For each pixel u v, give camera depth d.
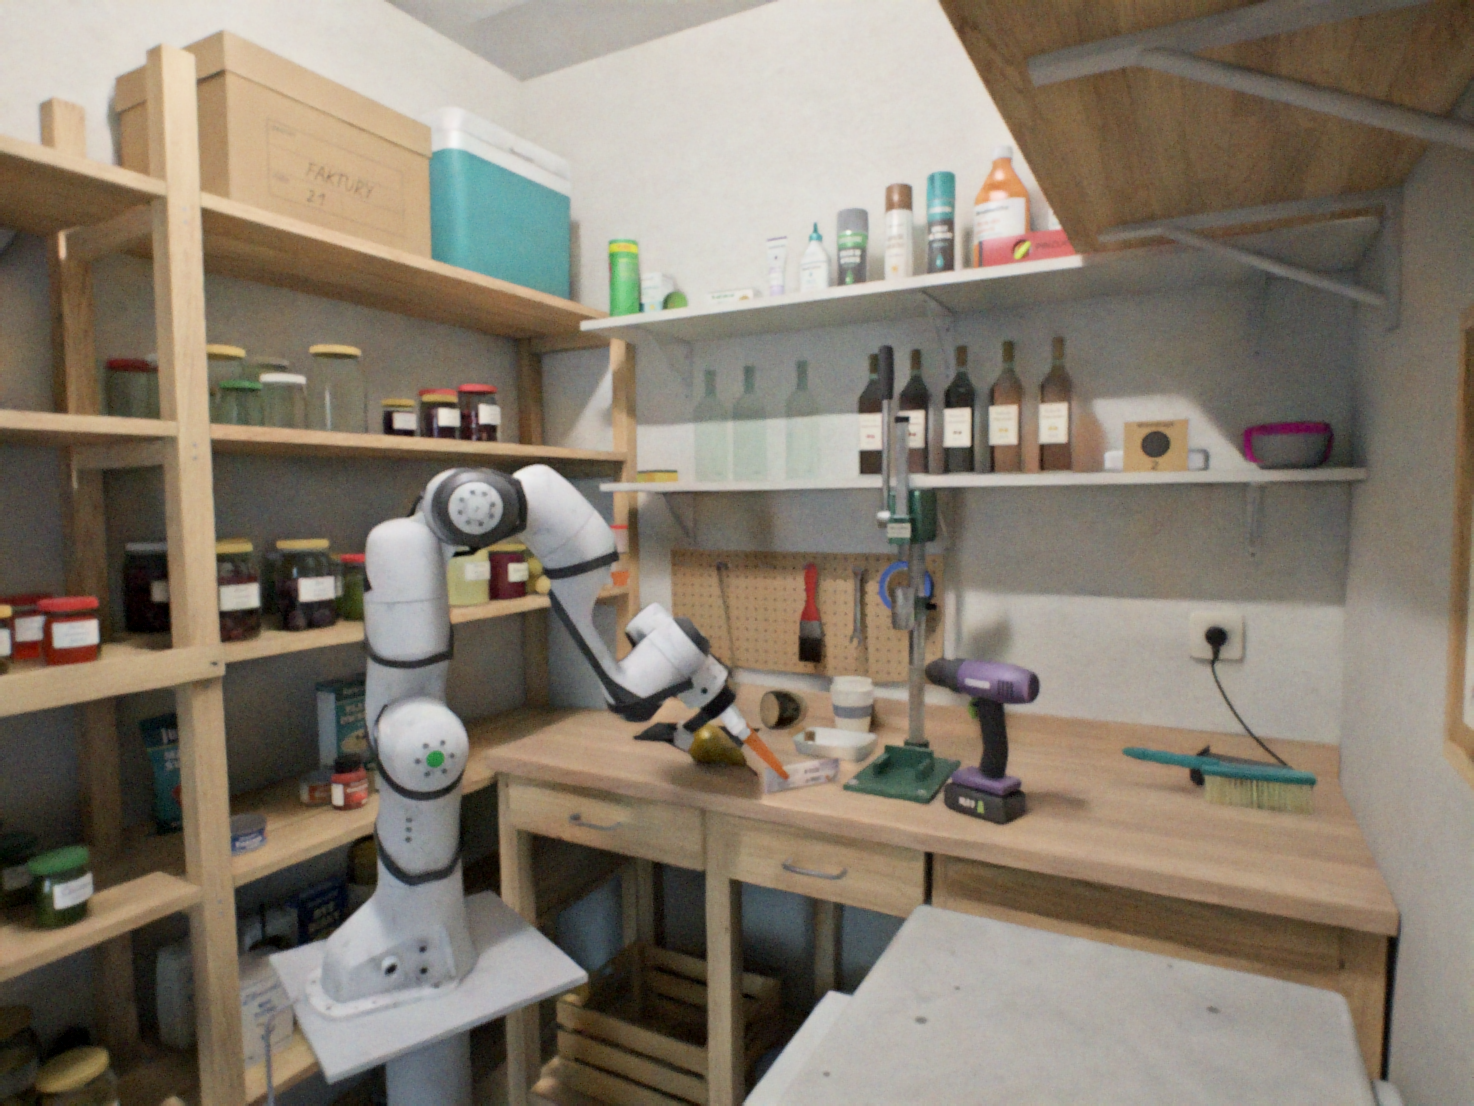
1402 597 1.063
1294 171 1.043
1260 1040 0.828
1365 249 1.326
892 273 1.683
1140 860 1.175
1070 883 1.224
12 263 1.308
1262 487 1.528
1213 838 1.245
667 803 1.525
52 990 1.371
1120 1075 0.782
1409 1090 0.952
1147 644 1.640
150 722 1.424
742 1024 1.548
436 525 1.127
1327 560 1.494
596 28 2.021
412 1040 1.045
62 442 1.272
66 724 1.385
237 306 1.621
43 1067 1.147
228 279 1.605
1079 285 1.550
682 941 2.200
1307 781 1.332
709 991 1.526
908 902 1.321
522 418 2.280
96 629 1.138
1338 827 1.277
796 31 1.902
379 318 1.903
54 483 1.365
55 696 1.057
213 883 1.247
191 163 1.199
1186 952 1.157
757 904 2.087
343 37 1.805
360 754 1.743
